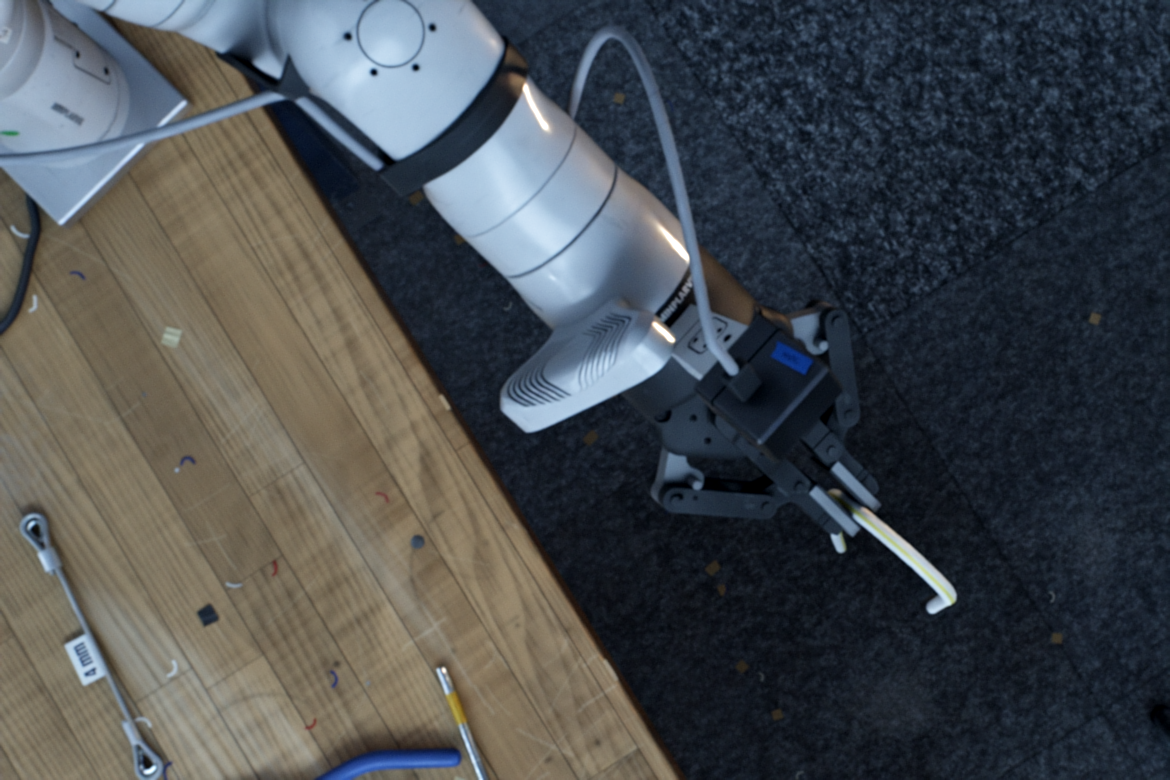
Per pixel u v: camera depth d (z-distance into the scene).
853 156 2.250
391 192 2.247
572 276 0.844
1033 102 2.256
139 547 1.326
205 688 1.317
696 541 2.207
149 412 1.335
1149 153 2.249
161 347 1.339
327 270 1.344
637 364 0.820
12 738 1.314
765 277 2.236
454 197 0.818
